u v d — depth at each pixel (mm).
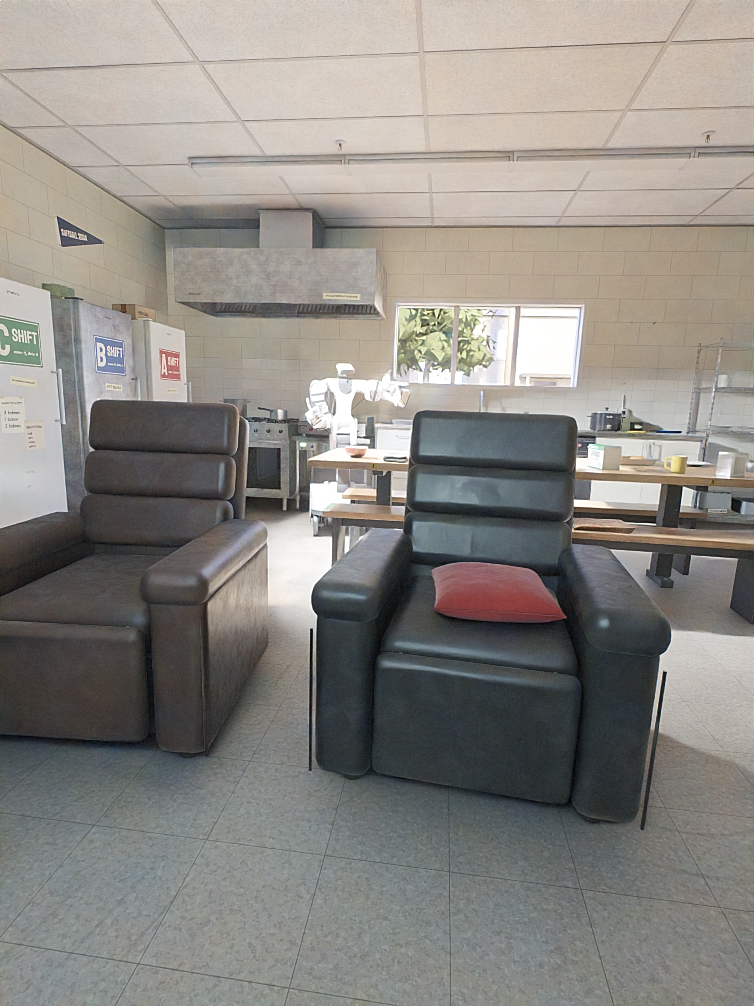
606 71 2851
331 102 3234
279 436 5231
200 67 2928
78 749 1661
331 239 5528
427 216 5113
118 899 1170
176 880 1221
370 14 2492
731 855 1342
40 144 3904
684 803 1516
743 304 5176
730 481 2917
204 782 1536
